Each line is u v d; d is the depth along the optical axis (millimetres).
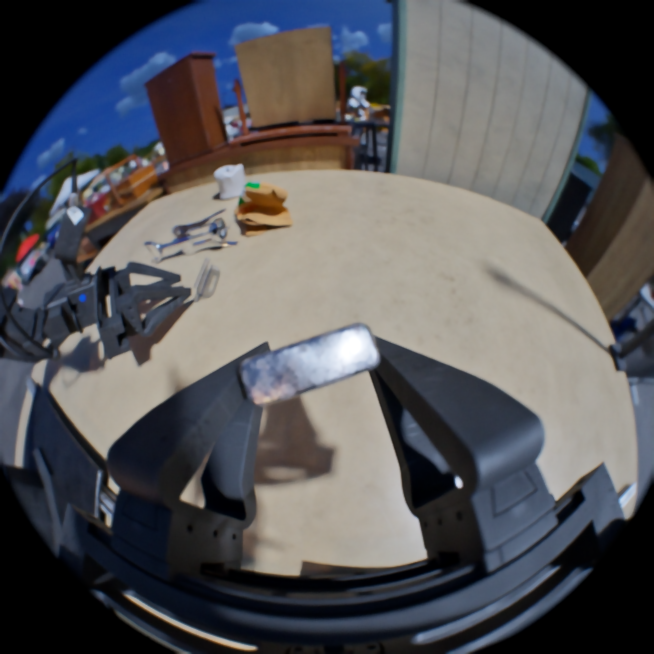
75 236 78
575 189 364
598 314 216
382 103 33742
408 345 203
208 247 309
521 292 241
